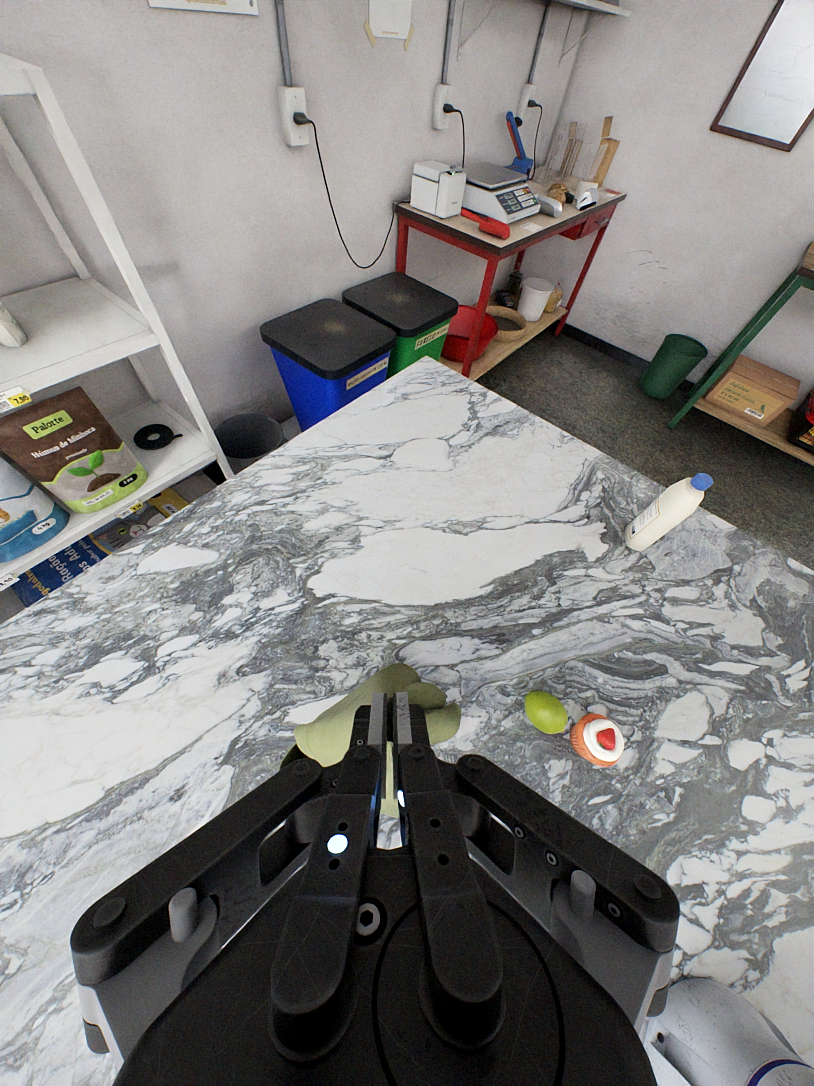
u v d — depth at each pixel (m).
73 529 0.941
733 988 0.444
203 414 1.021
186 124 0.924
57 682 0.551
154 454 1.105
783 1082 0.321
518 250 1.538
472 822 0.105
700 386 2.222
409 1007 0.057
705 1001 0.409
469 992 0.053
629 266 2.299
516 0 1.422
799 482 2.131
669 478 2.027
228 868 0.082
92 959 0.062
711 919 0.478
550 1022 0.055
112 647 0.587
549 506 0.849
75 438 0.844
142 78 0.820
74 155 0.567
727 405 2.079
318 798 0.103
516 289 2.592
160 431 1.145
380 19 1.108
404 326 1.399
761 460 2.206
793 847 0.531
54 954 0.403
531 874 0.089
